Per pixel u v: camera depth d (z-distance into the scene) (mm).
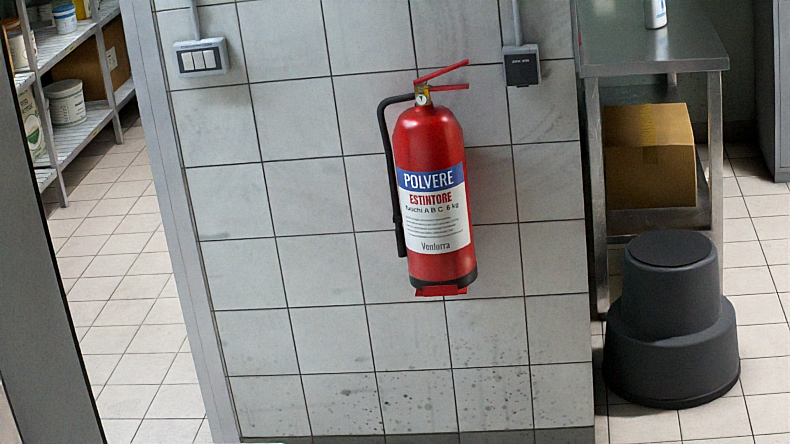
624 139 3717
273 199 2851
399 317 2950
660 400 3212
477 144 2731
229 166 2826
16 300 811
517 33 2586
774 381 3266
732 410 3167
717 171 3460
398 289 2917
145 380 3707
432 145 2552
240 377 3084
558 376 2973
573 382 2975
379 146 2761
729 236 4153
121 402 3596
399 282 2908
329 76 2703
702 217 3632
